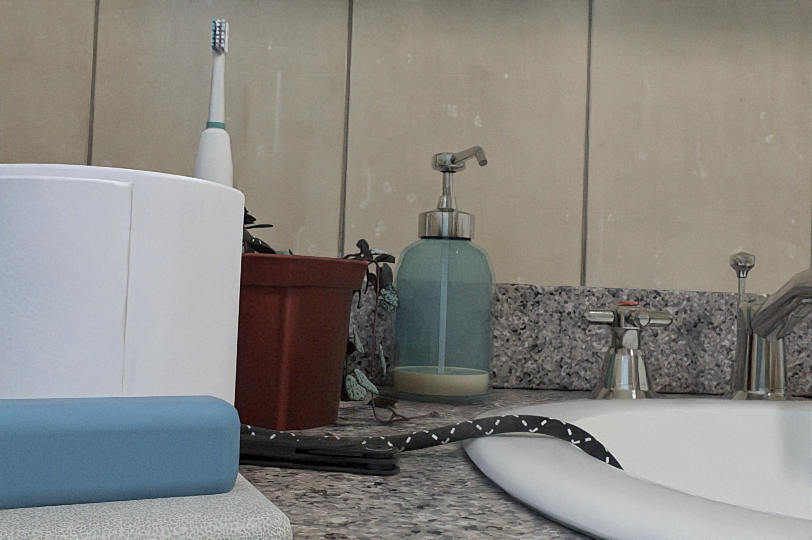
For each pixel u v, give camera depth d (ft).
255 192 2.126
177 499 0.616
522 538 0.792
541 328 2.120
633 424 1.546
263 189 2.129
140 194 0.756
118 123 2.099
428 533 0.796
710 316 2.165
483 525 0.832
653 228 2.226
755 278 2.249
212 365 0.823
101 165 2.091
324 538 0.767
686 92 2.247
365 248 1.558
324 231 2.140
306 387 1.363
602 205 2.214
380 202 2.156
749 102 2.264
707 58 2.256
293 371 1.345
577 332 2.129
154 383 0.764
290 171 2.137
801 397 2.180
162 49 2.116
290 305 1.334
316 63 2.153
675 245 2.230
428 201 2.169
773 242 2.257
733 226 2.248
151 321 0.763
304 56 2.150
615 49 2.232
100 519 0.556
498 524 0.838
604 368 1.881
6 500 0.569
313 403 1.377
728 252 2.244
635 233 2.220
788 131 2.272
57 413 0.588
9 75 2.077
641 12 2.242
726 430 1.627
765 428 1.645
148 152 2.104
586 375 2.128
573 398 1.961
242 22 2.138
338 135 2.152
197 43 2.125
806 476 1.644
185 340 0.789
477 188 2.182
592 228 2.209
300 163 2.140
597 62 2.226
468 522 0.841
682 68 2.248
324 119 2.150
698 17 2.258
